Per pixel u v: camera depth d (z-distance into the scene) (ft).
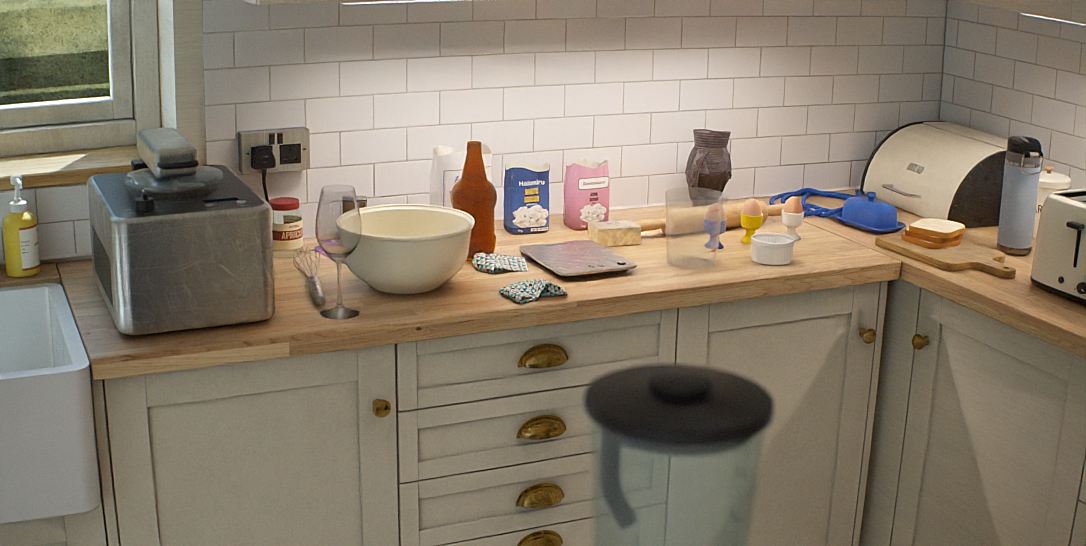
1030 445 8.473
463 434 8.361
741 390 3.495
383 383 8.009
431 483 8.331
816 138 11.151
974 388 8.937
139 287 7.302
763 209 10.074
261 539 7.977
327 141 9.411
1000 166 10.195
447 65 9.628
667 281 8.684
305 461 7.961
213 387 7.567
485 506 8.572
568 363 8.538
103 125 9.362
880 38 11.157
